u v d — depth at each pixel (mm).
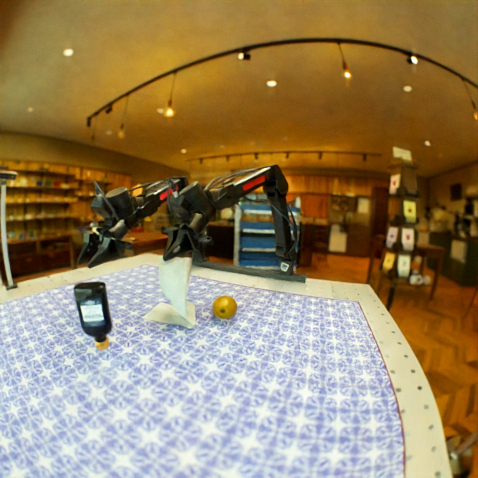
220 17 839
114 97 1791
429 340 1050
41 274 2211
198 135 3347
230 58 1348
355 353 317
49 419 98
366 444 116
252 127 2953
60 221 2874
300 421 185
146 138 3338
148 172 5008
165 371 278
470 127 989
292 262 788
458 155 1901
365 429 142
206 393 241
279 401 226
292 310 528
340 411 189
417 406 137
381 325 404
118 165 4048
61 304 423
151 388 235
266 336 404
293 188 5570
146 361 293
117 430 142
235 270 881
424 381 181
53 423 97
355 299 581
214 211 537
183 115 2525
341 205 5090
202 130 3117
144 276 759
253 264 1913
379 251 4401
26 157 1992
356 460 95
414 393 167
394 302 1917
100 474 58
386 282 2070
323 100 1902
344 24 707
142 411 188
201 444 151
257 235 3974
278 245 771
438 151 2183
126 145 3605
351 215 5013
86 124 2324
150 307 506
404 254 1112
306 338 390
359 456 100
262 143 3696
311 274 3217
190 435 163
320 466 105
